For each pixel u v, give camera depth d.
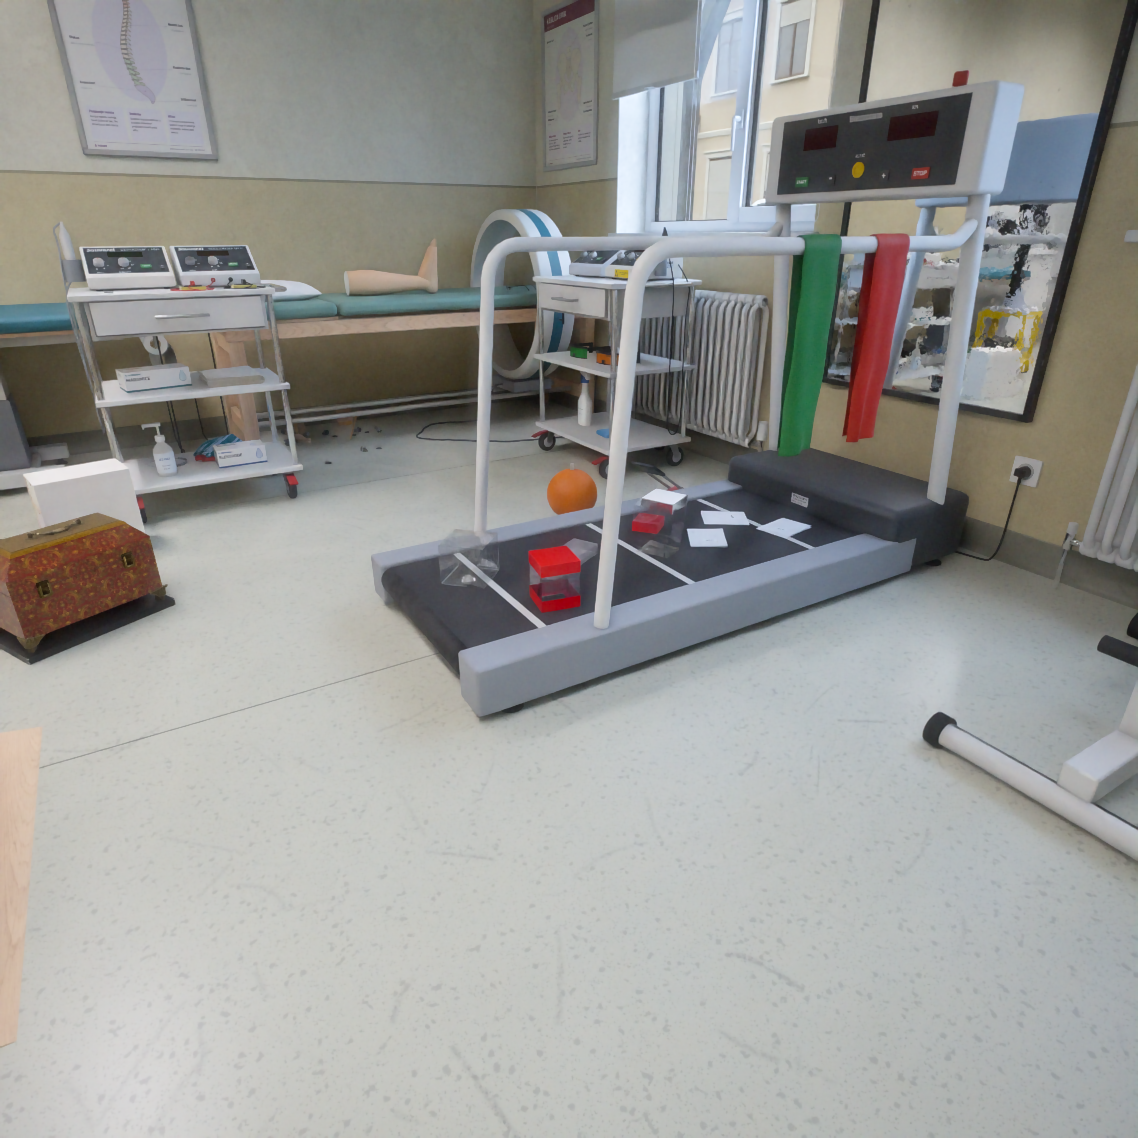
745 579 1.920
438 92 3.875
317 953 1.093
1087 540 2.051
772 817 1.344
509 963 1.077
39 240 3.255
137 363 3.608
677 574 1.973
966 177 1.804
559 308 3.190
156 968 1.072
